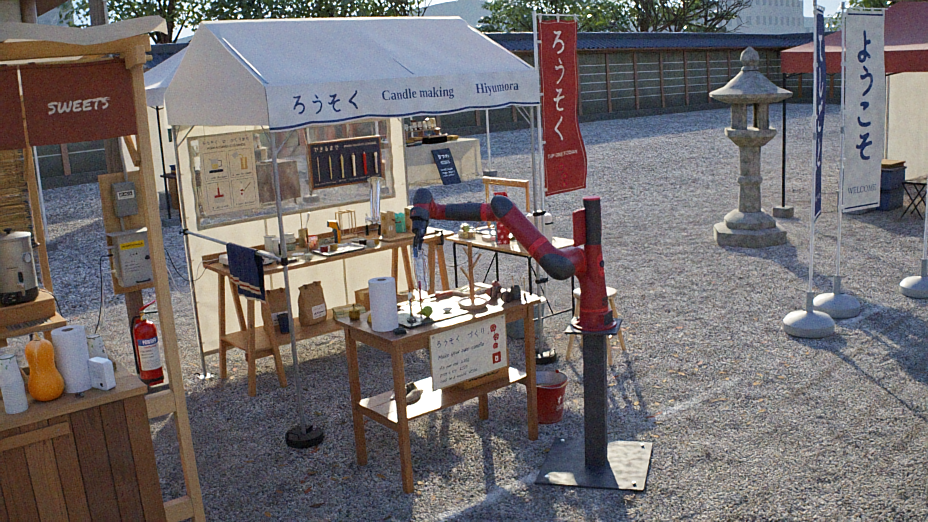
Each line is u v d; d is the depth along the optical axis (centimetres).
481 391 421.8
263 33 471.2
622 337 575.5
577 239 380.2
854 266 767.0
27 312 451.4
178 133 536.7
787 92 838.0
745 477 388.4
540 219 585.2
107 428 301.4
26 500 284.9
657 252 871.5
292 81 425.3
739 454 413.0
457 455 434.2
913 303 639.9
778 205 1113.5
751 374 519.1
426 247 963.3
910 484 366.6
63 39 259.4
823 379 500.6
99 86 280.1
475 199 1294.9
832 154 1659.4
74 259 1006.5
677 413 468.0
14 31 249.4
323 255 554.4
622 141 2149.5
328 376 560.8
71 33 260.8
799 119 2655.4
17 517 283.4
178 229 1179.5
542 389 457.8
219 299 556.0
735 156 1690.5
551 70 539.0
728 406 472.6
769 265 792.8
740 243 873.7
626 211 1129.0
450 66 497.0
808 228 951.0
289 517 377.2
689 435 439.0
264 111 417.7
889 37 920.9
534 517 367.1
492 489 394.1
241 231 578.1
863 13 591.5
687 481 389.2
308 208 607.1
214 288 568.5
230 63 439.1
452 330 397.9
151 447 313.5
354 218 611.0
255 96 422.4
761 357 547.2
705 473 395.4
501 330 418.1
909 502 354.0
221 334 558.5
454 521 370.2
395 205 656.0
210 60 459.9
